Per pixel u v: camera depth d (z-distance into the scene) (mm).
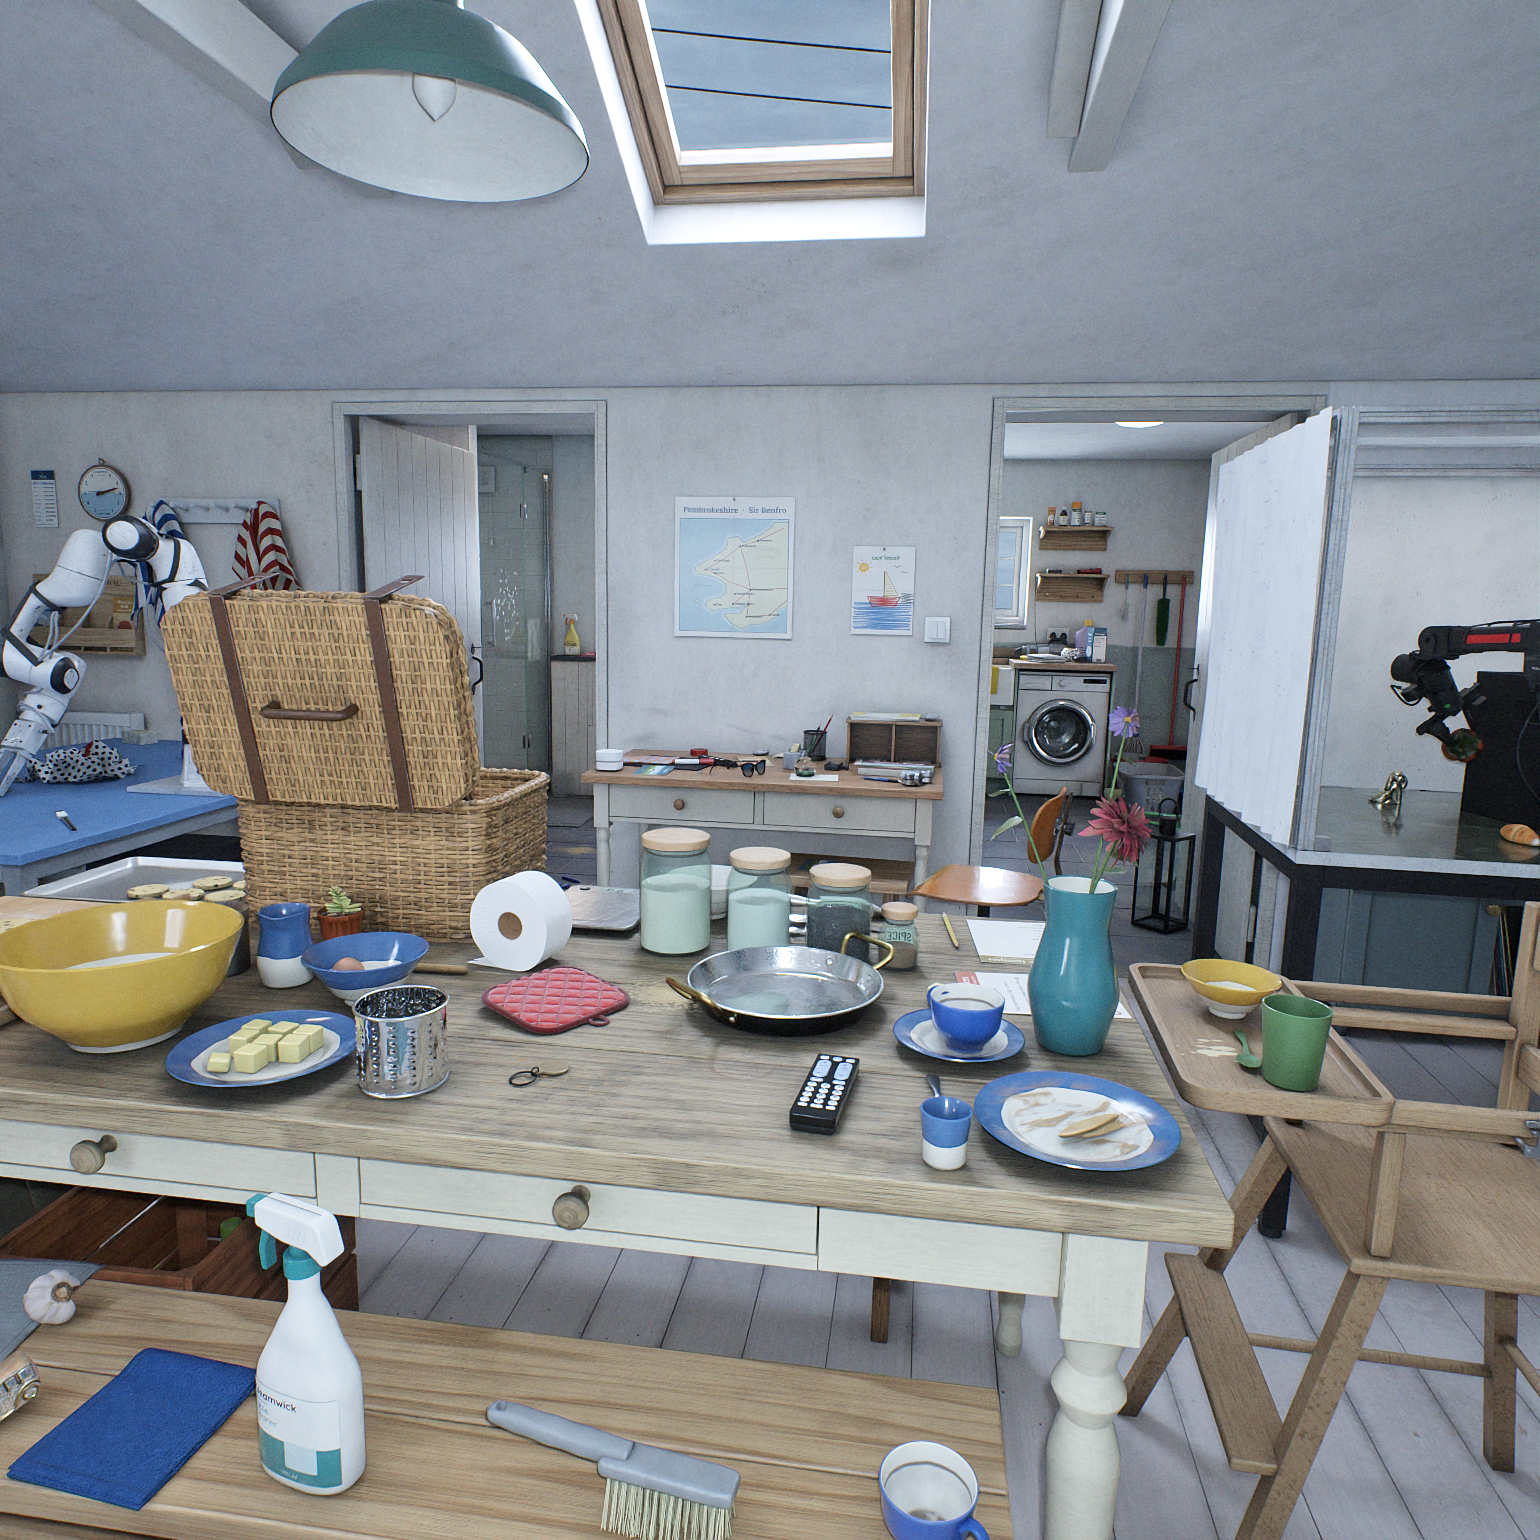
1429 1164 1371
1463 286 2852
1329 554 1921
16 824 2282
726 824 3174
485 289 3190
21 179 2933
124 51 2522
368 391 3714
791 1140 1027
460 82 1315
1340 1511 1493
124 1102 1076
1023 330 3158
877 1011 1355
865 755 3618
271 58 2328
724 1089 1131
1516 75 2283
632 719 3751
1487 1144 1426
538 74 1167
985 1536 872
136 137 2761
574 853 5227
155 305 3391
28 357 3715
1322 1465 1573
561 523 6736
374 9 1105
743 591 3616
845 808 3109
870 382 3448
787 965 1487
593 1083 1138
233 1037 1159
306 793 1526
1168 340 3145
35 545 4005
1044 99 2434
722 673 3676
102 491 3893
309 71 1085
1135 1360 1664
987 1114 1050
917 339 3235
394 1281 1948
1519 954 1402
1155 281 2930
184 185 2902
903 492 3490
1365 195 2605
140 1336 1160
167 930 1336
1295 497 2089
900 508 3499
